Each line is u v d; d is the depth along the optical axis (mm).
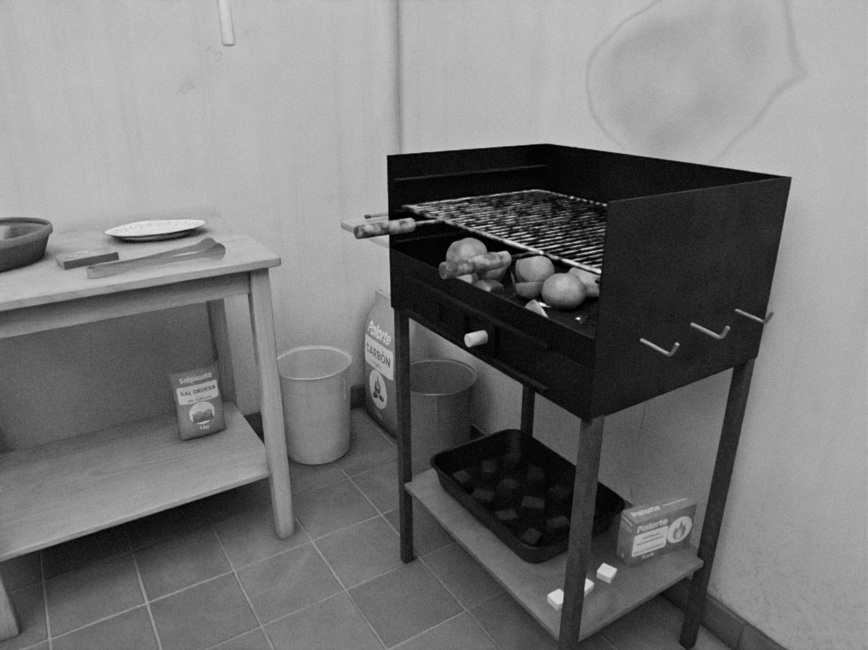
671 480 1383
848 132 947
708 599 1344
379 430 2145
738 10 1050
